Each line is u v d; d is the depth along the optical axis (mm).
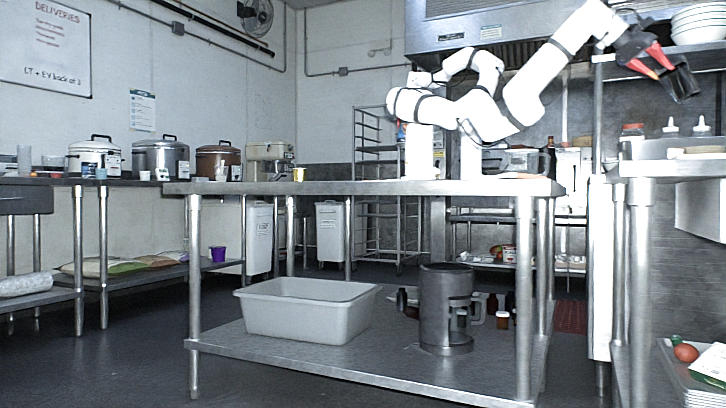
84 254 3363
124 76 3642
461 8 3658
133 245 3728
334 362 1558
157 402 1784
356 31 5448
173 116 4079
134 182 2864
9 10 2909
